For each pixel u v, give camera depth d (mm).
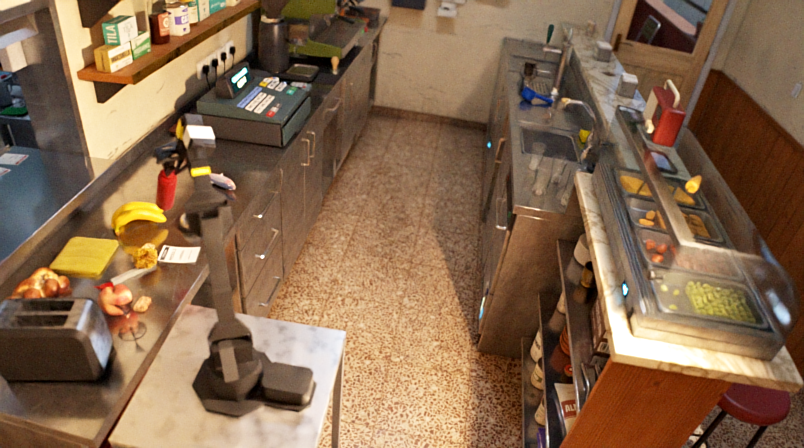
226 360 1198
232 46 2862
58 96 1707
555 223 2191
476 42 4368
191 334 1406
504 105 3351
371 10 4314
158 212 1792
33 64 1644
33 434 1222
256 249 2257
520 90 3270
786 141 3105
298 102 2461
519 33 4255
